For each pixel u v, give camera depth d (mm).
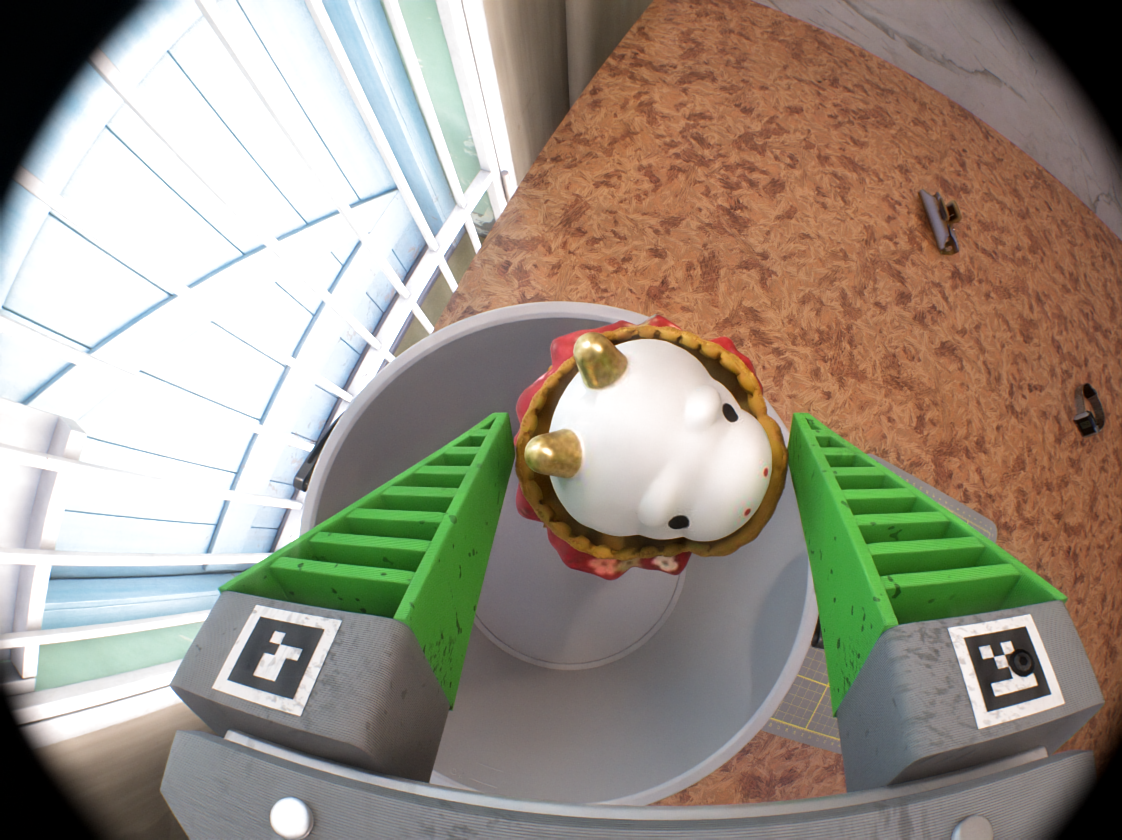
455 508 104
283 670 70
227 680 67
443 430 382
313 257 939
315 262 971
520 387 383
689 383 115
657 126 585
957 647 63
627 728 336
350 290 1120
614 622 495
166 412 734
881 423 524
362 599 91
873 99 598
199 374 784
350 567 89
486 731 325
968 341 538
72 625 532
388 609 92
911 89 605
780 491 133
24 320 389
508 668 451
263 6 485
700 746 268
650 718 337
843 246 557
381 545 95
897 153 582
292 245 861
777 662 269
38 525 355
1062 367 531
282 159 731
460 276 1369
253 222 499
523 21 802
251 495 730
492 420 137
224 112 556
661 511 112
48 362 453
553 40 951
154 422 712
